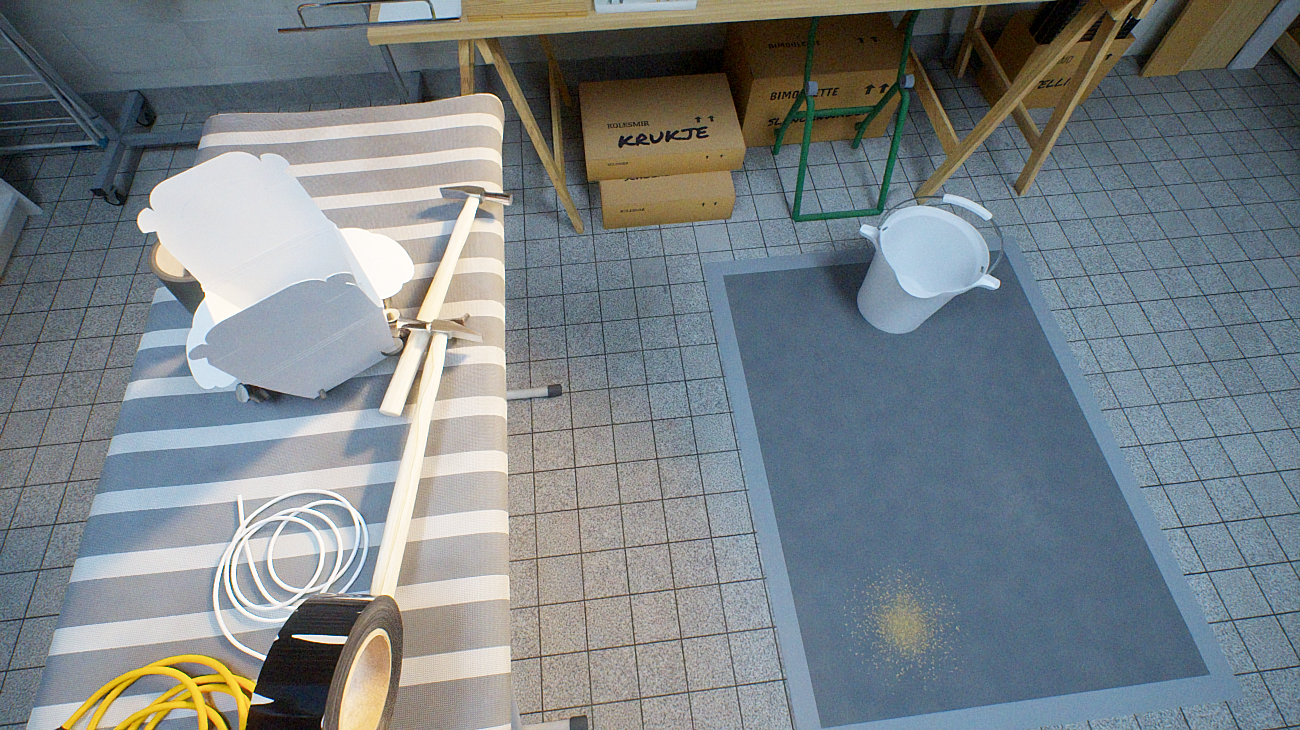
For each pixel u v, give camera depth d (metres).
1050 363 1.662
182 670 0.518
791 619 1.359
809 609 1.369
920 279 1.734
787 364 1.654
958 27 2.138
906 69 1.819
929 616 1.364
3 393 1.599
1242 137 2.072
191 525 0.574
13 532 1.435
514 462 1.524
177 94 2.016
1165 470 1.528
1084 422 1.583
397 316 0.661
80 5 1.738
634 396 1.610
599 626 1.352
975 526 1.457
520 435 1.557
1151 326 1.724
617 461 1.527
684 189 1.803
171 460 0.601
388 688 0.481
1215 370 1.661
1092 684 1.304
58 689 0.508
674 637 1.343
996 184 1.964
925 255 1.675
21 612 1.356
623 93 1.865
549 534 1.443
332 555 0.563
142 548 0.562
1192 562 1.426
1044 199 1.937
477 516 0.577
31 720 0.500
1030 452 1.544
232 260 0.575
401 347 0.629
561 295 1.755
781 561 1.416
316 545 0.567
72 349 1.662
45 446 1.533
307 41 1.913
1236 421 1.591
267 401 0.633
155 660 0.521
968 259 1.554
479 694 0.509
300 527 0.574
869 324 1.714
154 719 0.497
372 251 0.596
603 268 1.800
